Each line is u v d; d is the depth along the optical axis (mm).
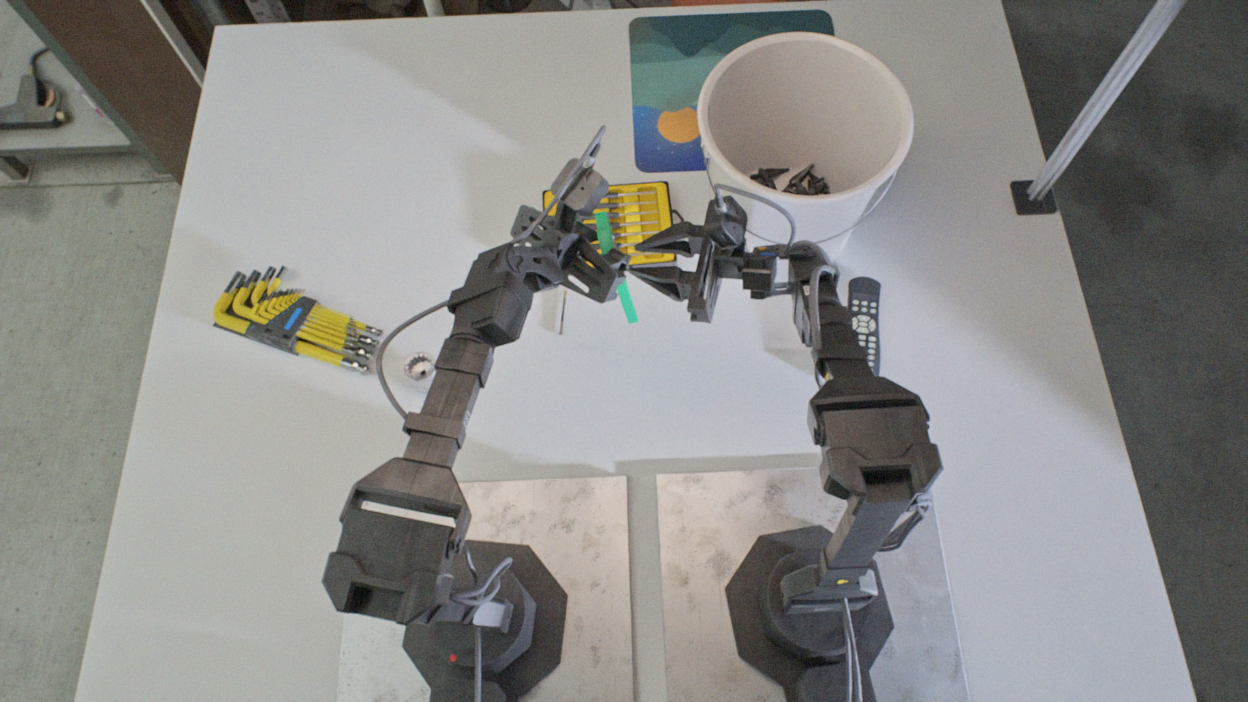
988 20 1506
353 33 1520
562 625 1091
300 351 1254
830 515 1150
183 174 2280
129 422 2098
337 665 1094
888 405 779
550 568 1129
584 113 1440
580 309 1292
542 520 1155
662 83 1460
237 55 1505
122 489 1192
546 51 1496
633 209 1342
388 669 1082
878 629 1082
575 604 1110
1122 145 2374
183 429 1226
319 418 1229
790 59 1187
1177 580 1903
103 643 1110
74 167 2408
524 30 1516
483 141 1420
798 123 1292
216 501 1183
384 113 1448
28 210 2353
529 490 1172
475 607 899
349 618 1108
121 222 2332
